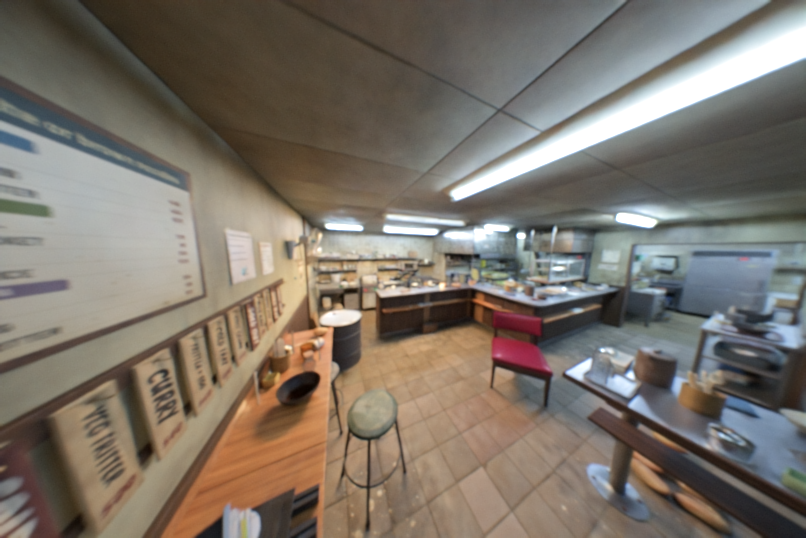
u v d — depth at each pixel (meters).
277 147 0.702
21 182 0.221
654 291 3.050
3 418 0.211
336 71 0.399
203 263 0.536
